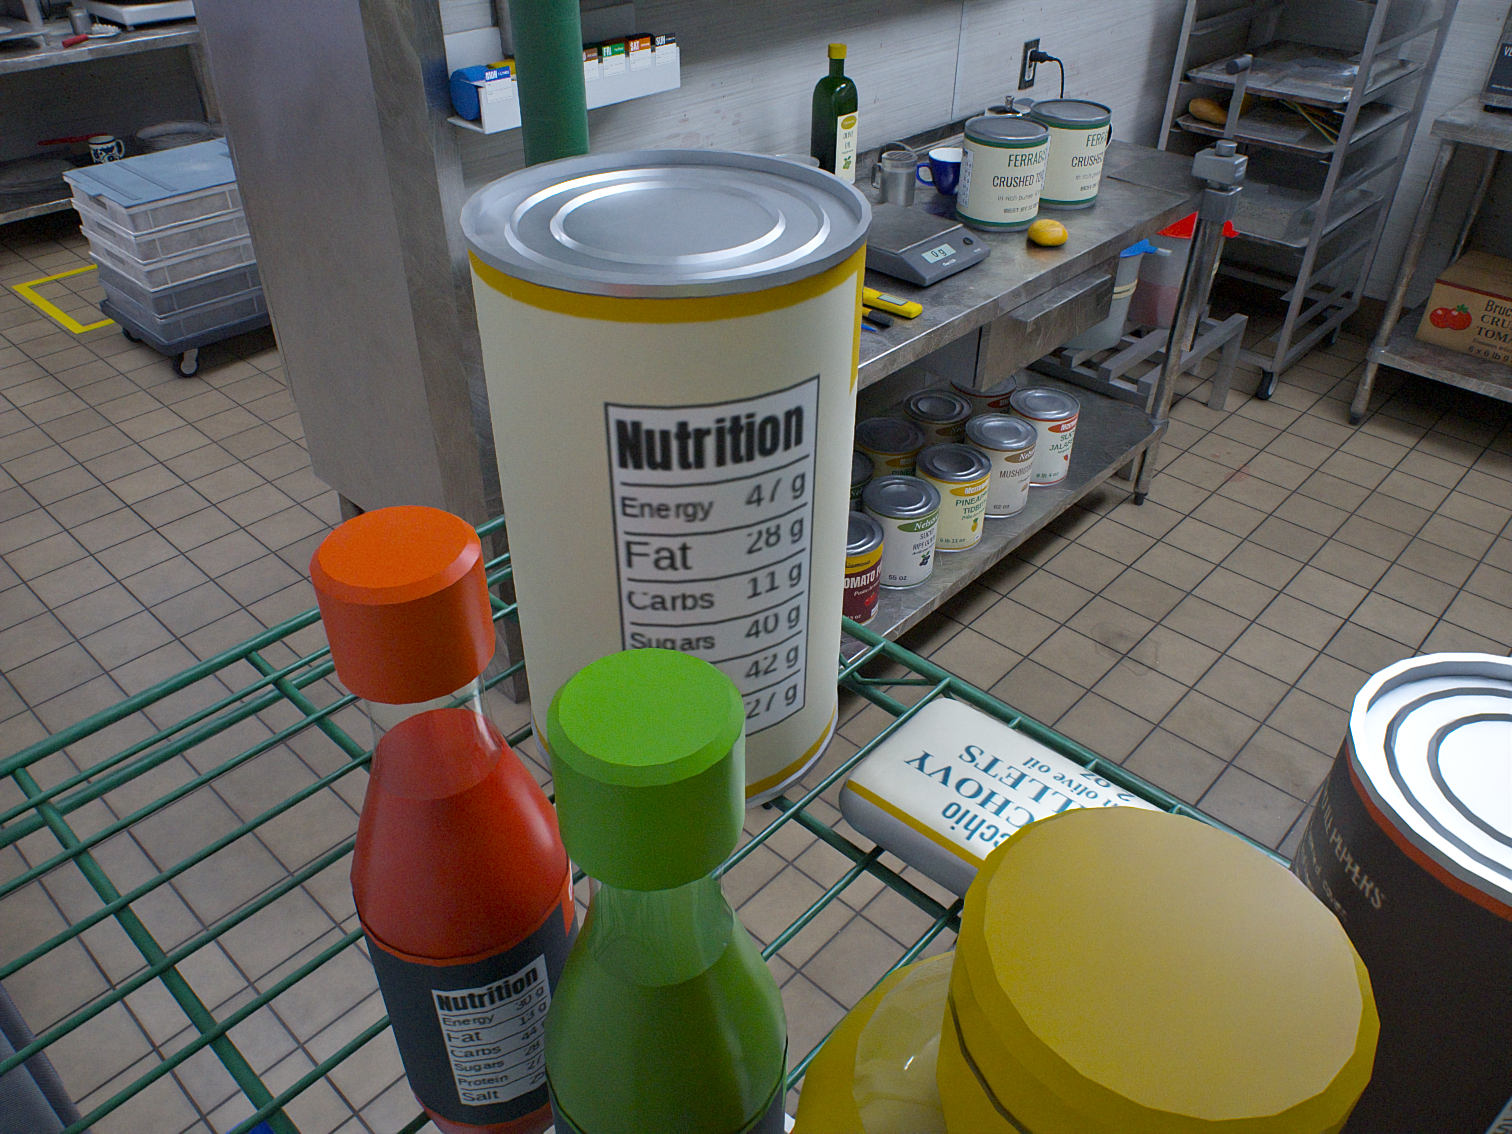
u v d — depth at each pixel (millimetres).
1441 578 2810
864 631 442
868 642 440
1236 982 107
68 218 4831
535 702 375
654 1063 189
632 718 164
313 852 2091
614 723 163
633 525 300
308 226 2350
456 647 199
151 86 5165
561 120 430
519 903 231
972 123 2201
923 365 2131
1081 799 343
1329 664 2543
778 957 1919
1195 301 2575
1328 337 3830
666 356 272
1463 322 3243
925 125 2682
